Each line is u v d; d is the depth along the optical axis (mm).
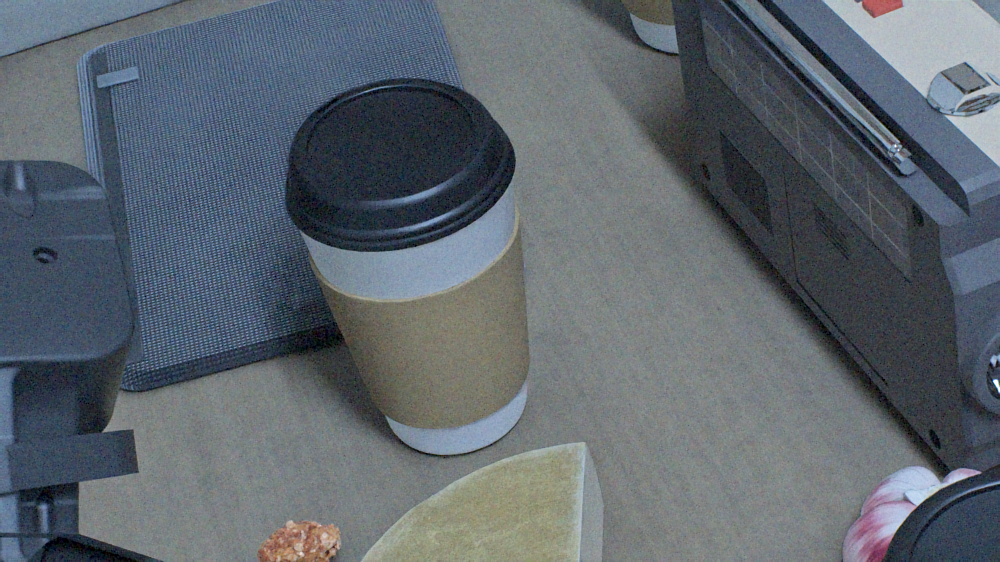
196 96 866
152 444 730
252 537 690
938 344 625
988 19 645
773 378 704
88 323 394
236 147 836
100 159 845
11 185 412
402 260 636
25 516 394
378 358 670
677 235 764
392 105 663
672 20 826
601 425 701
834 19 655
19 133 878
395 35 874
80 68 896
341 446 714
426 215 630
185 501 707
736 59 692
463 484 654
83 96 881
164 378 747
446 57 858
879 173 618
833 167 649
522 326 683
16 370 385
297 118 843
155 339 760
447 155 642
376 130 655
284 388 739
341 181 640
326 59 870
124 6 922
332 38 880
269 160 826
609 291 748
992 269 601
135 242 802
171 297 775
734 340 720
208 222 804
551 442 699
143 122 858
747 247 753
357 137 654
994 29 638
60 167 416
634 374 716
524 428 706
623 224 773
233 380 746
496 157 644
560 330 737
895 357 660
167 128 853
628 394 709
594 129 817
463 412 682
